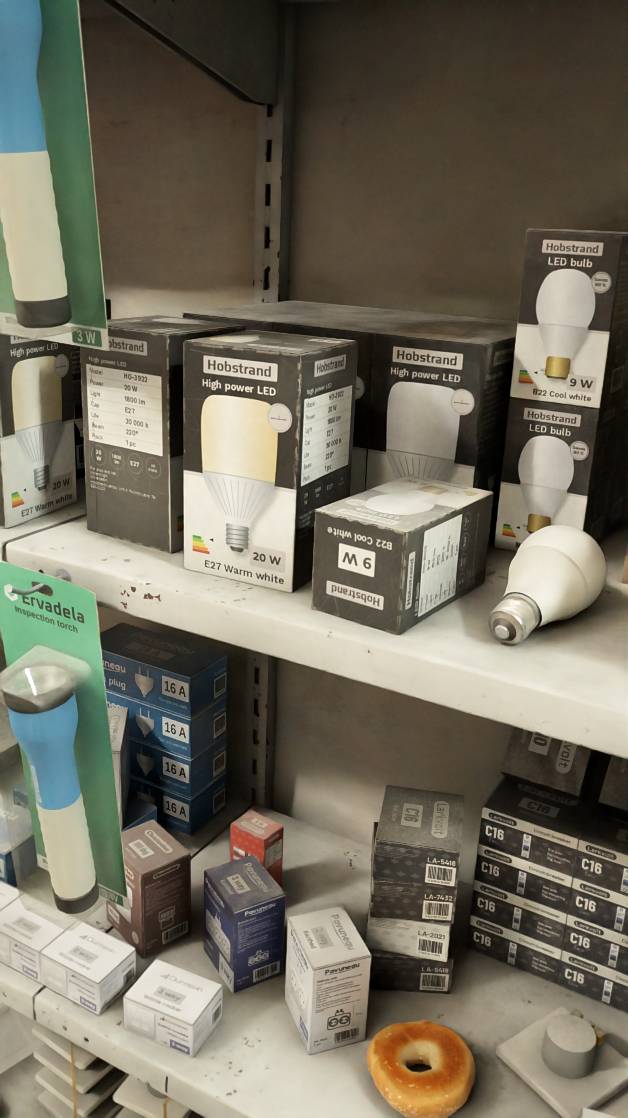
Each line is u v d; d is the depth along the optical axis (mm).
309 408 635
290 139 940
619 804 860
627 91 789
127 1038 835
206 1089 790
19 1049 1206
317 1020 816
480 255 883
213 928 907
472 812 1045
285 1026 855
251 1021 858
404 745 1066
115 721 1057
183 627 667
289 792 1167
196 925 970
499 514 763
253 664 1117
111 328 704
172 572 692
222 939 890
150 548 739
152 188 1038
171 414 696
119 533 754
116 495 745
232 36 842
